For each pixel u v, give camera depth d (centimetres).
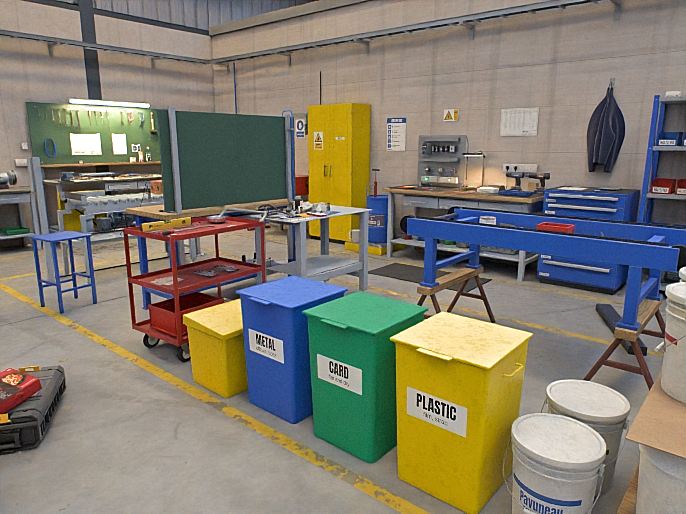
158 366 317.7
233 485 207.5
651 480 154.7
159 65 808.3
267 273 431.8
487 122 576.6
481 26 563.0
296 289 262.9
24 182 685.3
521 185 563.0
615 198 446.5
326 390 230.5
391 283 506.6
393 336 199.2
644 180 450.0
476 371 176.9
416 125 637.2
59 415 260.4
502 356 180.8
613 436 194.9
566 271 487.7
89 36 721.9
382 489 205.2
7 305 435.8
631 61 475.9
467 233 320.7
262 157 438.9
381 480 210.7
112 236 524.7
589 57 498.3
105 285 497.4
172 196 377.8
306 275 397.3
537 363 323.1
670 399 174.6
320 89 727.5
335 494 202.3
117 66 758.1
